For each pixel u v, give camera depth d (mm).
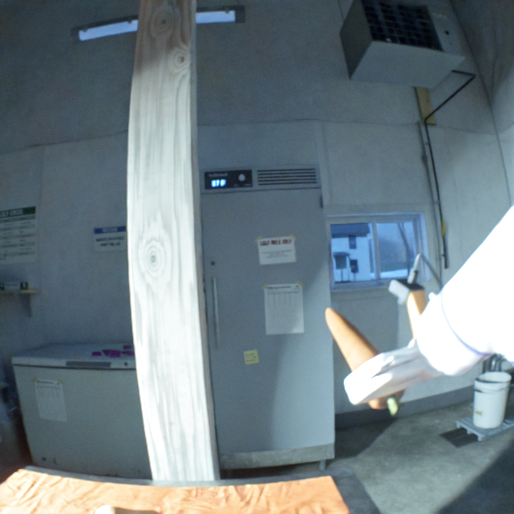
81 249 2833
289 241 2136
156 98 773
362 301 2892
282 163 2947
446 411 2744
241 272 2114
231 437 2041
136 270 745
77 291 2808
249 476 2142
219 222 2129
